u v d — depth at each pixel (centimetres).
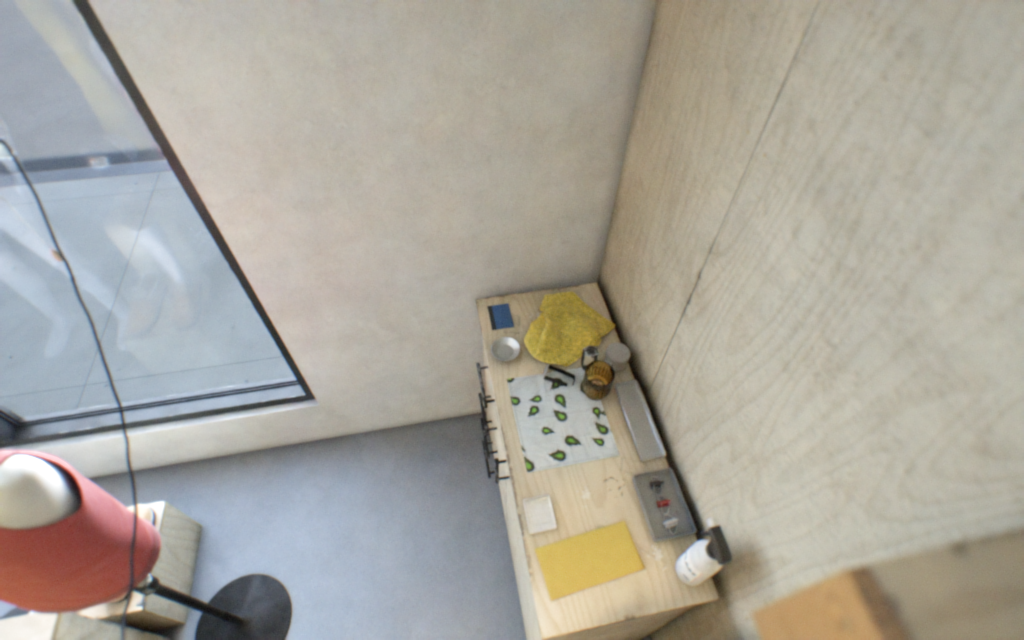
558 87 127.8
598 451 143.5
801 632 41.7
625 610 120.0
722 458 116.3
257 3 101.9
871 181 67.1
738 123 93.1
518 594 202.5
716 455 118.9
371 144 129.9
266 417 217.0
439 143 133.4
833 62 70.4
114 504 114.2
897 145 62.8
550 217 160.7
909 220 62.6
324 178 134.8
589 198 157.8
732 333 104.9
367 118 124.5
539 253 172.2
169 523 192.9
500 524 218.5
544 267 178.1
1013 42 49.3
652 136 128.1
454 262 167.8
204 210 138.7
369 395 219.2
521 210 156.2
